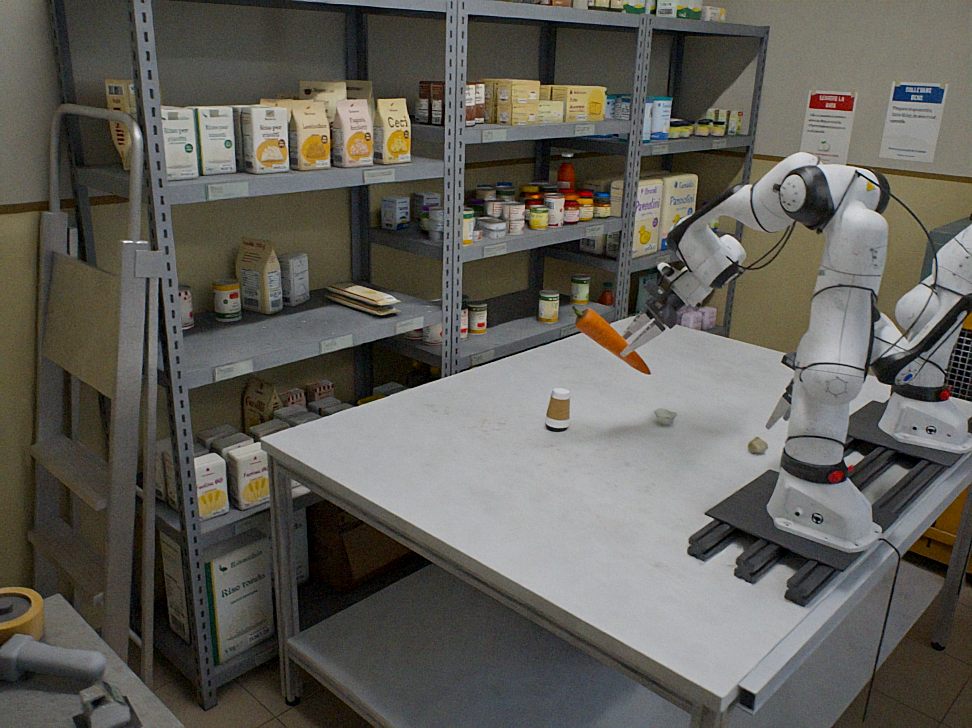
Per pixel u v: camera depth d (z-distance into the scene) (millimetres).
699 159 4100
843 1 3496
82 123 2199
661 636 1474
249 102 2519
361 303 2609
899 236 3552
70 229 2200
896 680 2612
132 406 1978
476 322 3007
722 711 1389
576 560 1687
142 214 2373
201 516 2288
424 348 2867
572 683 2212
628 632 1481
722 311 4199
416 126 2628
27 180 2139
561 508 1879
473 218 2903
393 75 2871
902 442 2157
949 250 1828
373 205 2952
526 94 2738
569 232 3033
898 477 2075
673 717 2110
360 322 2516
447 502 1888
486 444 2174
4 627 1223
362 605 2493
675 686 1398
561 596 1573
